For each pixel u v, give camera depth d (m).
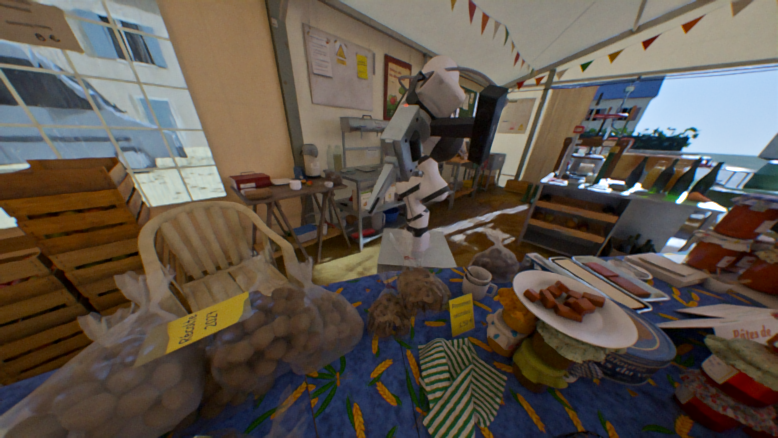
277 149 1.865
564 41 3.162
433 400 0.354
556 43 3.171
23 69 0.963
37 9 0.939
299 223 2.279
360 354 0.442
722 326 0.406
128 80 1.177
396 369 0.417
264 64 1.590
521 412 0.360
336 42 1.892
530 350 0.379
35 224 0.836
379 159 2.824
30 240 1.052
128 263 1.065
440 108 0.326
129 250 1.051
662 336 0.417
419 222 0.975
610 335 0.311
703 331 0.532
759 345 0.314
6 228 1.068
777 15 2.453
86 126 1.132
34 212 0.826
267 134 1.770
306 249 2.151
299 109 1.877
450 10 2.103
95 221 0.943
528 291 0.373
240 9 1.402
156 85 1.254
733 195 3.087
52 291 0.933
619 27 3.090
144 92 1.231
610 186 1.867
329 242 2.303
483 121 0.291
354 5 1.856
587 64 3.471
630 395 0.391
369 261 1.997
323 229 1.973
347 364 0.422
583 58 3.624
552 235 2.410
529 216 2.192
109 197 0.948
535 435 0.333
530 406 0.369
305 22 1.688
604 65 3.485
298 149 1.945
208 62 1.380
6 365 0.905
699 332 0.528
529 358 0.367
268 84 1.652
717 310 0.566
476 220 3.071
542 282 0.426
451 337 0.488
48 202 0.840
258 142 1.744
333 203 1.834
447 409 0.343
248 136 1.679
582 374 0.371
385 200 2.282
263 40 1.537
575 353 0.308
